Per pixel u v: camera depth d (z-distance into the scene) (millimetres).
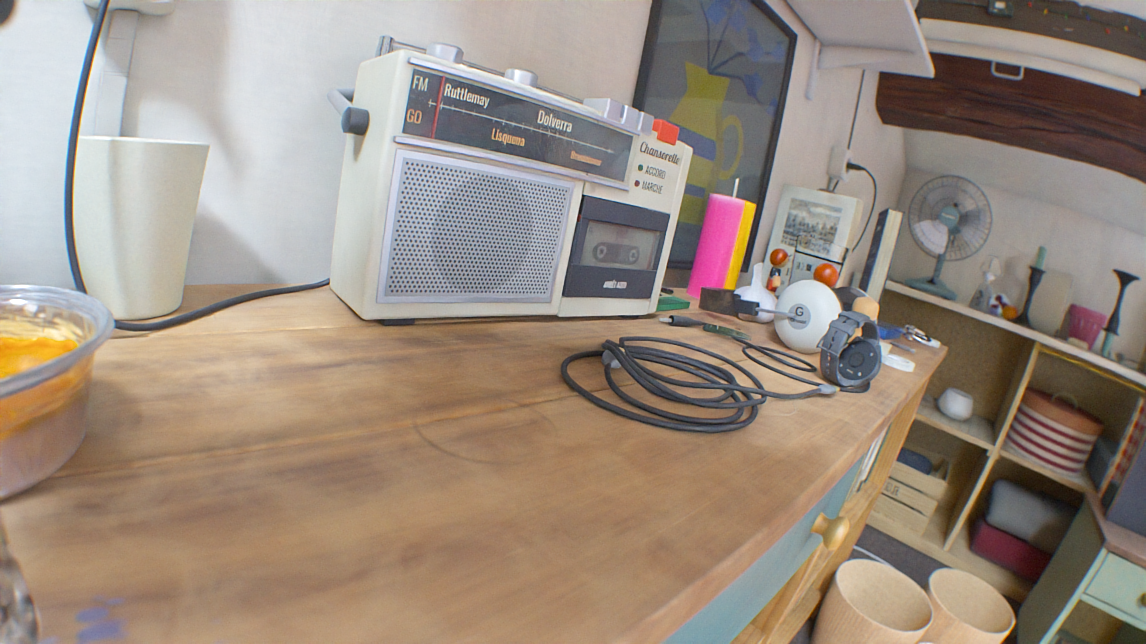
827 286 487
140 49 251
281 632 99
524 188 353
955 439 1583
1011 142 1019
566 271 414
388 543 139
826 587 1032
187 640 87
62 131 232
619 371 335
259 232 361
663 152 437
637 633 126
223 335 253
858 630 820
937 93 1079
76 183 197
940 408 1466
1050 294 1175
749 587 275
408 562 134
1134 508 675
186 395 185
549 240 385
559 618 126
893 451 931
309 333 285
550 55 488
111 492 119
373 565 129
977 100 1006
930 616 824
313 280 406
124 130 264
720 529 180
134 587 93
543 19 465
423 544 143
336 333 295
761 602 335
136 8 228
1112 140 758
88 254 213
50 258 252
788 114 874
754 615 338
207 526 123
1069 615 863
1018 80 868
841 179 1092
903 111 1168
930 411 1447
